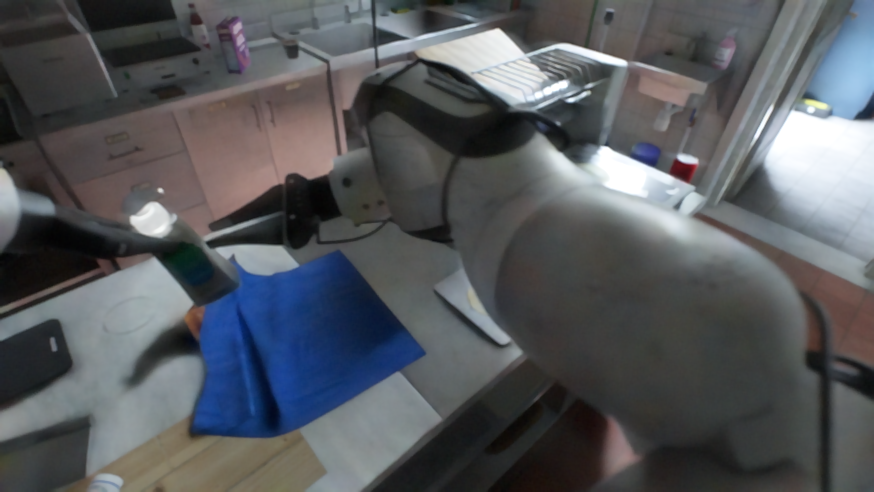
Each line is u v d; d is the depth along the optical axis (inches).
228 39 76.81
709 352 6.15
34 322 37.10
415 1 116.66
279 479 27.95
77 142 66.16
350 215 21.07
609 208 8.24
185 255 21.44
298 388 32.79
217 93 75.26
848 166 128.39
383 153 17.01
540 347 8.44
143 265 42.52
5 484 27.16
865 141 140.74
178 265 21.57
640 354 6.51
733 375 6.18
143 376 33.39
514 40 129.32
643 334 6.51
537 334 8.37
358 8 108.24
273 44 92.31
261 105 82.26
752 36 86.85
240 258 43.47
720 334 6.14
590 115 54.32
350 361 34.64
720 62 89.67
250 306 38.60
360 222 22.02
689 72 94.23
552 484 60.89
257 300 39.16
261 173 89.32
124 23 76.80
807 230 104.97
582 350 7.36
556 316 7.82
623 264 7.14
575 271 7.68
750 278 6.40
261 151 86.91
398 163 16.94
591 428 67.06
